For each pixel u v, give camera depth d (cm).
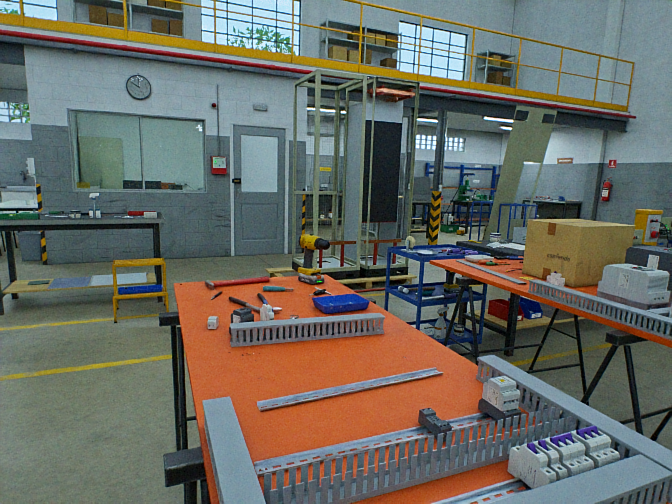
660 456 73.6
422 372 116.8
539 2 1235.7
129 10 914.2
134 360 305.0
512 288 214.5
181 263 634.1
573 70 1151.3
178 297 180.0
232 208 687.0
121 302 437.9
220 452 71.3
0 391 256.4
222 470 67.0
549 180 1236.5
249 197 696.3
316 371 115.9
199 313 160.5
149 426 226.7
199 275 563.7
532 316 361.4
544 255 234.3
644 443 77.3
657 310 161.4
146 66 602.6
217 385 106.5
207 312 161.9
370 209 545.1
